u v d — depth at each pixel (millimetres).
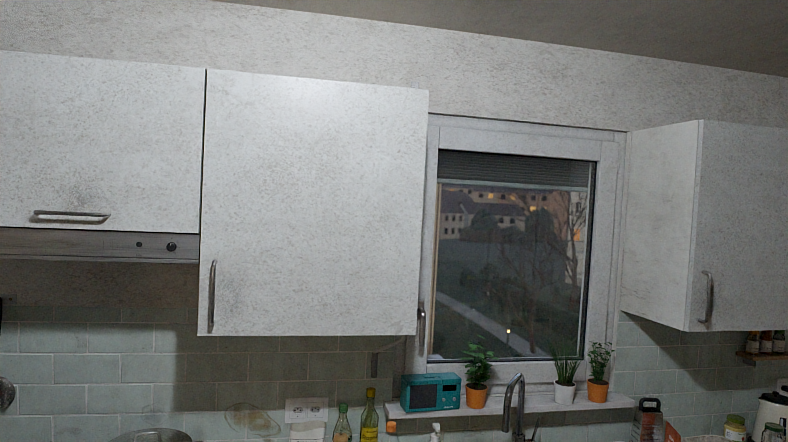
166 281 1639
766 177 1695
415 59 1776
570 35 1781
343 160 1391
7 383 1550
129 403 1629
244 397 1706
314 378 1753
